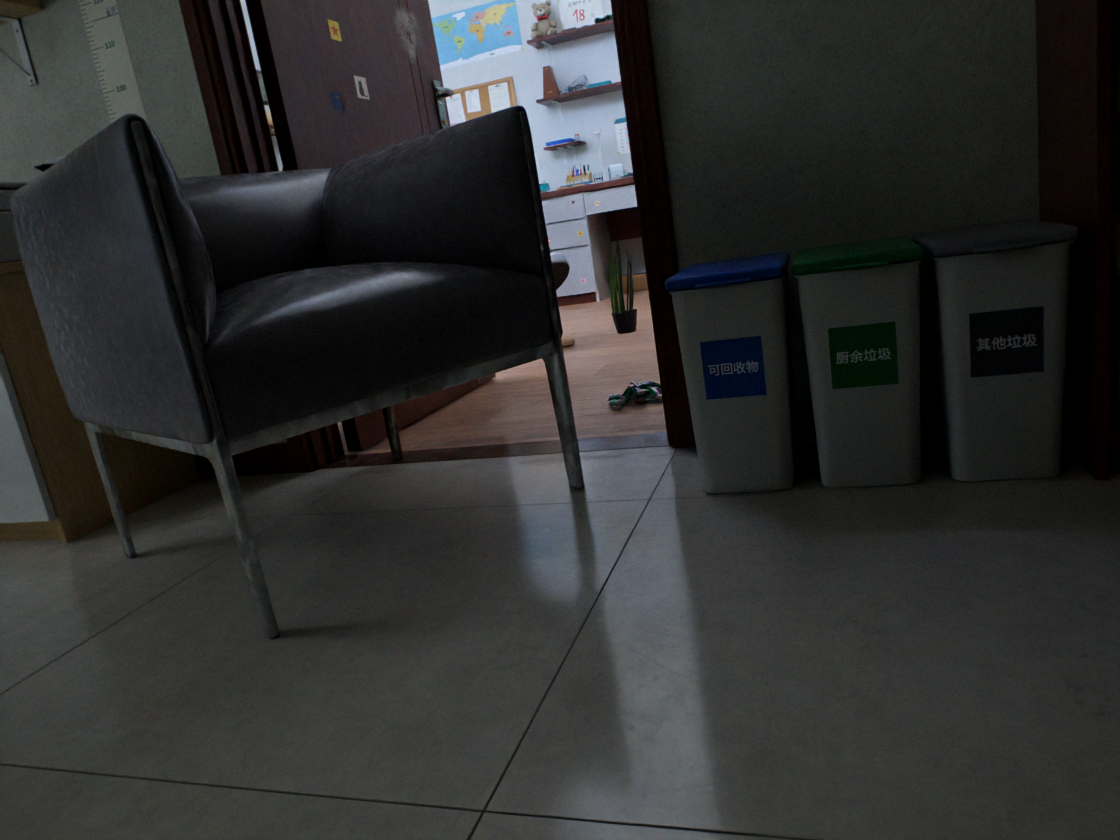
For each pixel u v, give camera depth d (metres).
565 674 0.931
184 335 1.028
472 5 5.572
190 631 1.211
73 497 1.793
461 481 1.759
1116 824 0.600
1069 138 1.219
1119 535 1.042
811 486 1.394
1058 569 0.983
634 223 5.622
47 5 1.916
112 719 0.990
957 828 0.622
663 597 1.079
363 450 2.195
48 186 1.224
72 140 2.003
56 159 2.023
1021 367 1.219
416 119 2.548
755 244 1.597
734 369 1.347
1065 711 0.732
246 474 2.124
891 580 1.025
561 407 1.546
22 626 1.335
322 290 1.233
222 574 1.429
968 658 0.836
